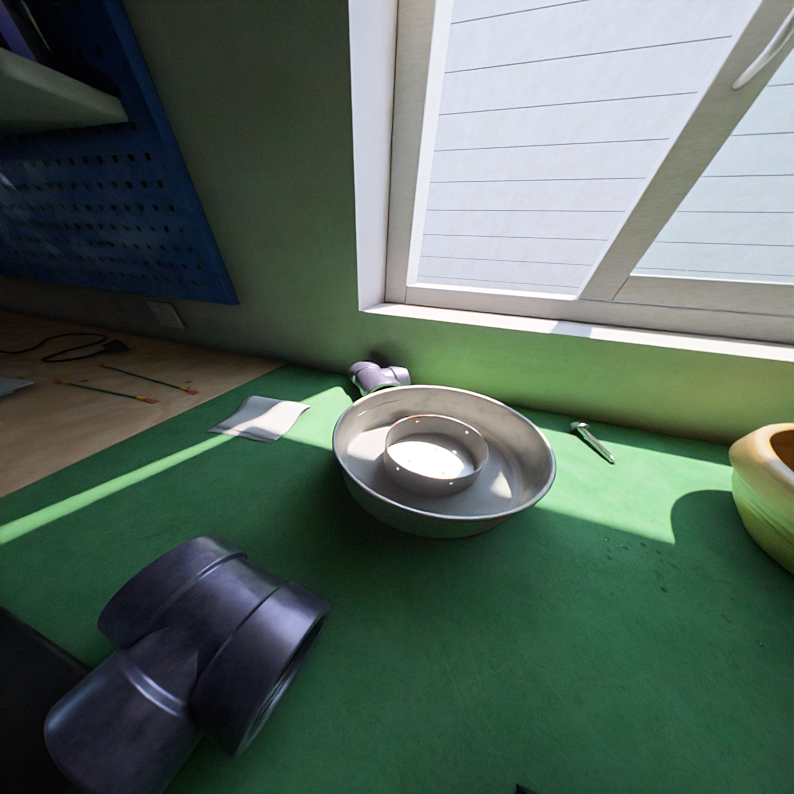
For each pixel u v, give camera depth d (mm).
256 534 246
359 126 312
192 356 631
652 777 138
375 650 178
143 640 139
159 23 294
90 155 408
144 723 111
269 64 289
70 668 159
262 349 643
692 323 423
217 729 116
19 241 617
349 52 264
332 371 616
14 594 195
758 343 398
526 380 465
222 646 134
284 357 637
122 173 412
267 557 228
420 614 197
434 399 407
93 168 422
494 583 218
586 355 400
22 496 269
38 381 485
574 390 448
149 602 148
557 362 423
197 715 120
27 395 441
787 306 376
